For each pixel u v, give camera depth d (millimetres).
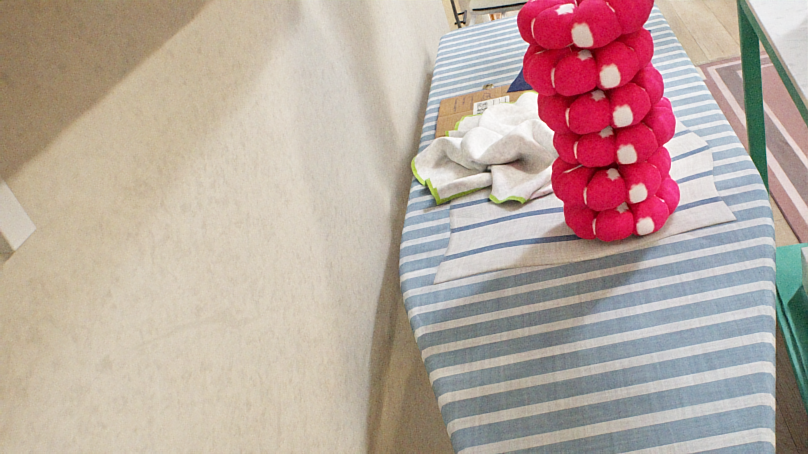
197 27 539
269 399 530
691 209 739
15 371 316
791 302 1669
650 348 593
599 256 707
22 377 319
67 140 377
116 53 434
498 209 819
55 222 357
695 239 699
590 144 665
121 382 380
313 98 751
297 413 569
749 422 513
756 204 724
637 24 608
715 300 623
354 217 800
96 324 371
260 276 556
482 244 768
